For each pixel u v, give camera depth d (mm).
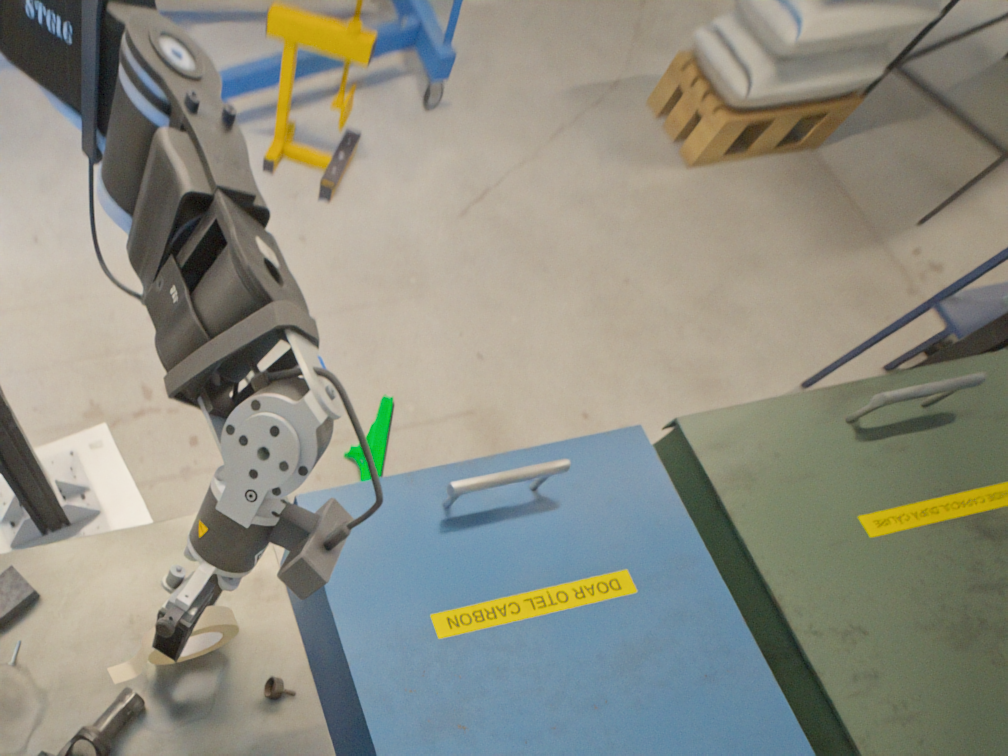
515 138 1926
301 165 1863
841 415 647
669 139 1945
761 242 1819
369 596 568
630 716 540
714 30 1757
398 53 2036
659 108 1957
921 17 1610
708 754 532
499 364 1652
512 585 576
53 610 509
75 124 328
